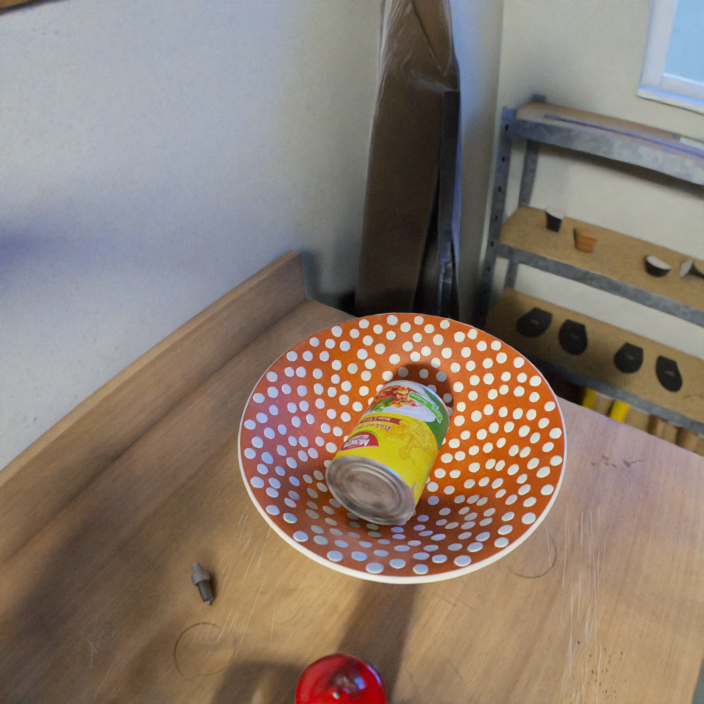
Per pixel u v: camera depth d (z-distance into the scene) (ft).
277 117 1.573
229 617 1.009
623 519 1.157
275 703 0.842
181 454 1.422
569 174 3.558
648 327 3.955
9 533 1.066
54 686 0.803
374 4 1.719
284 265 1.859
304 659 0.929
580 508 1.204
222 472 1.366
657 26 2.654
